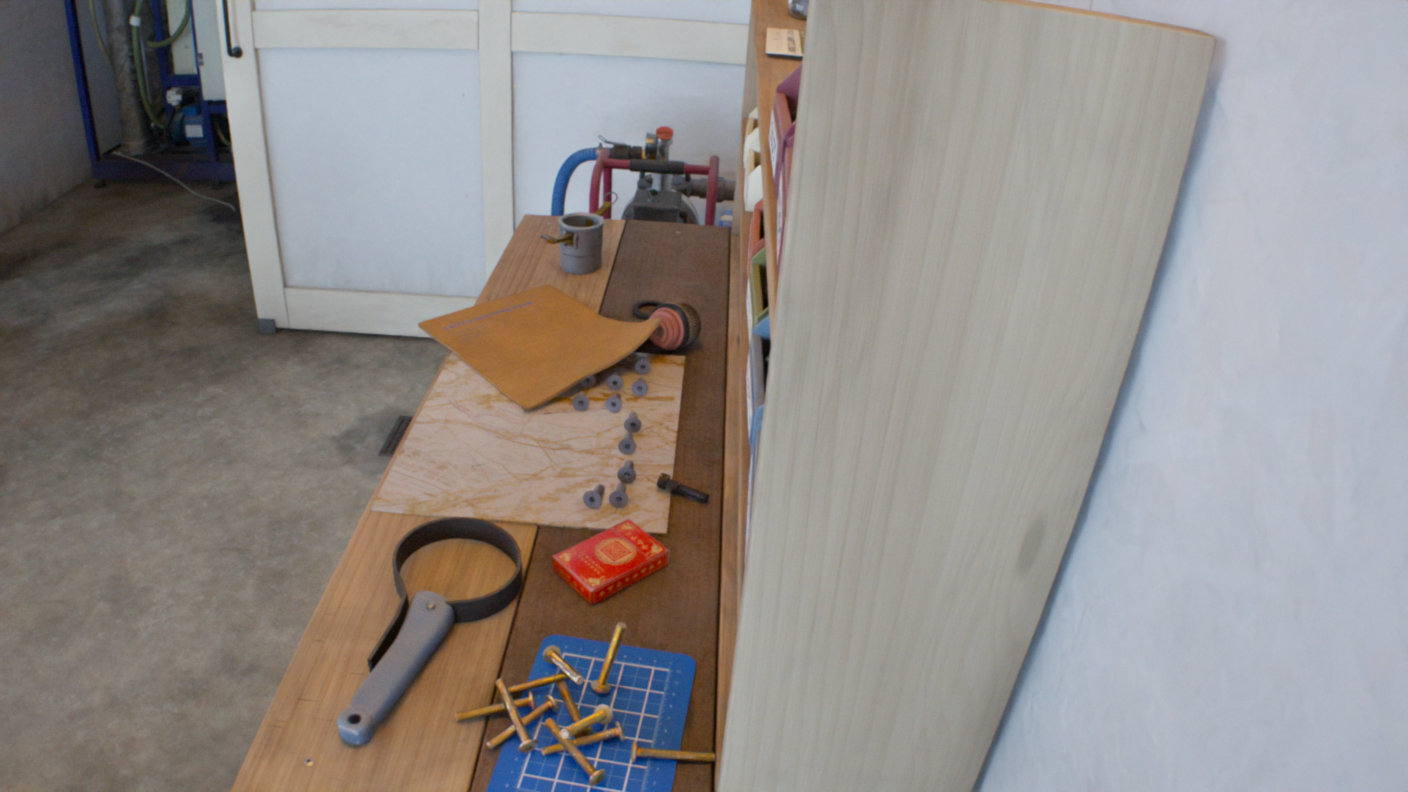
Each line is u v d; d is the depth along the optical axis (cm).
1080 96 38.1
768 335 77.6
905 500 49.5
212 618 191.2
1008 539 50.8
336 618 80.2
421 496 95.1
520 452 102.9
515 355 119.3
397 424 259.5
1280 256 32.8
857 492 49.3
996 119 38.9
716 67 255.1
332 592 82.8
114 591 194.0
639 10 247.2
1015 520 50.1
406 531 90.9
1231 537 35.2
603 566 86.3
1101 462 48.8
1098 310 43.4
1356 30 27.7
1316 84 30.3
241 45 249.9
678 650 80.6
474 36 249.3
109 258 341.7
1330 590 28.4
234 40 249.0
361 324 297.5
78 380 265.9
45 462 230.4
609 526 93.5
